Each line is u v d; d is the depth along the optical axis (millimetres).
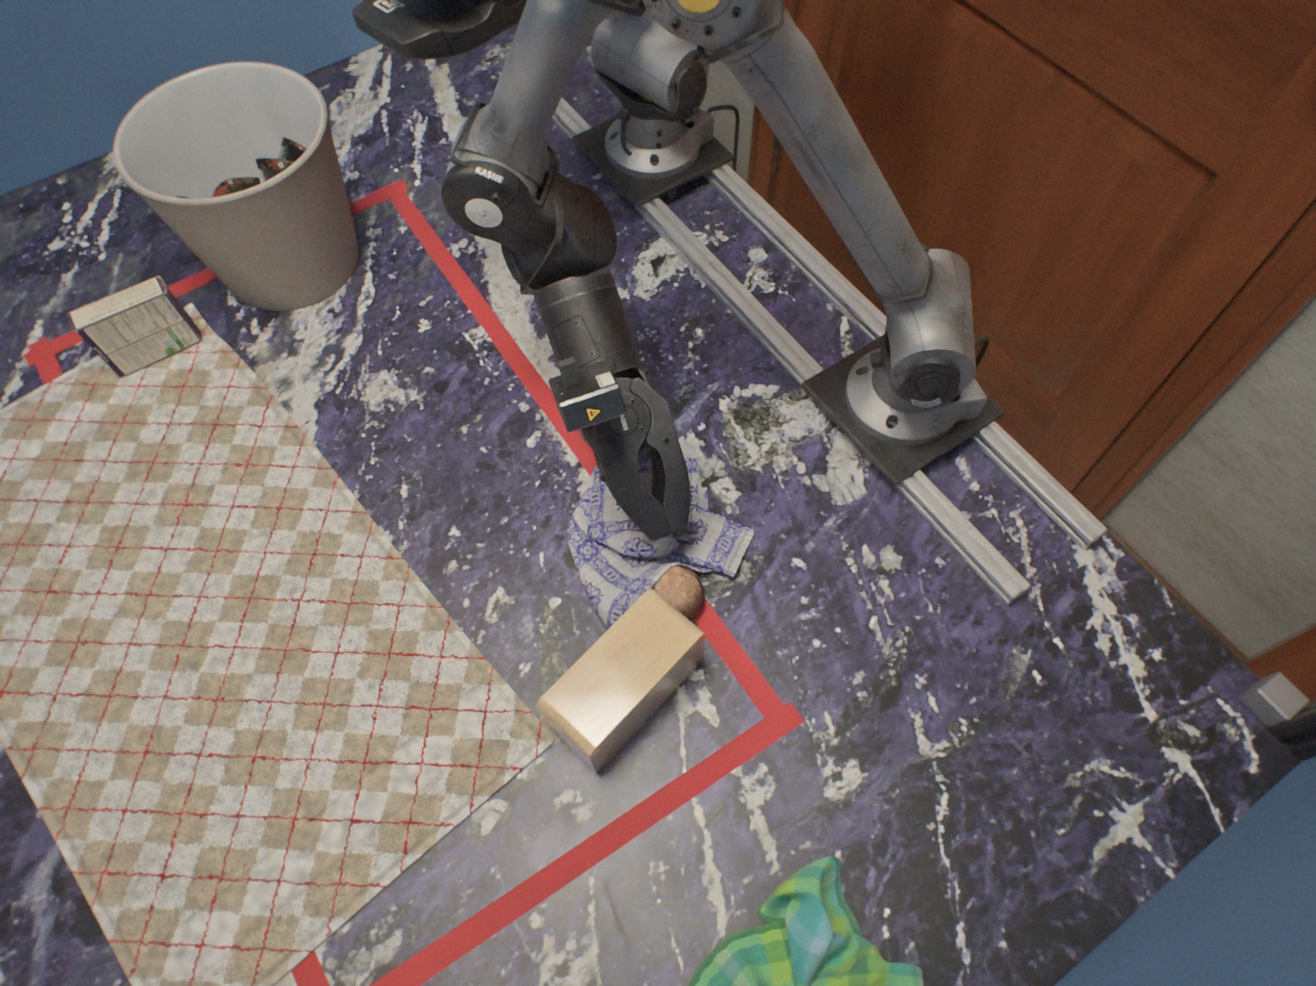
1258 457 1294
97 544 765
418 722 685
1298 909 438
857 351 827
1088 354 1487
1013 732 679
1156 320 1321
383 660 710
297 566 752
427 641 718
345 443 817
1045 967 601
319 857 639
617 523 750
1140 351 1376
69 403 839
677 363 857
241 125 867
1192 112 1113
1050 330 1523
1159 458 1438
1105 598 731
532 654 715
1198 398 1305
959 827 646
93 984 605
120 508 782
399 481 796
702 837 645
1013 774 664
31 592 744
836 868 625
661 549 722
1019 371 1649
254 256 808
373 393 845
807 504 779
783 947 608
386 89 1065
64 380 852
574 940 614
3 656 717
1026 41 1263
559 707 622
